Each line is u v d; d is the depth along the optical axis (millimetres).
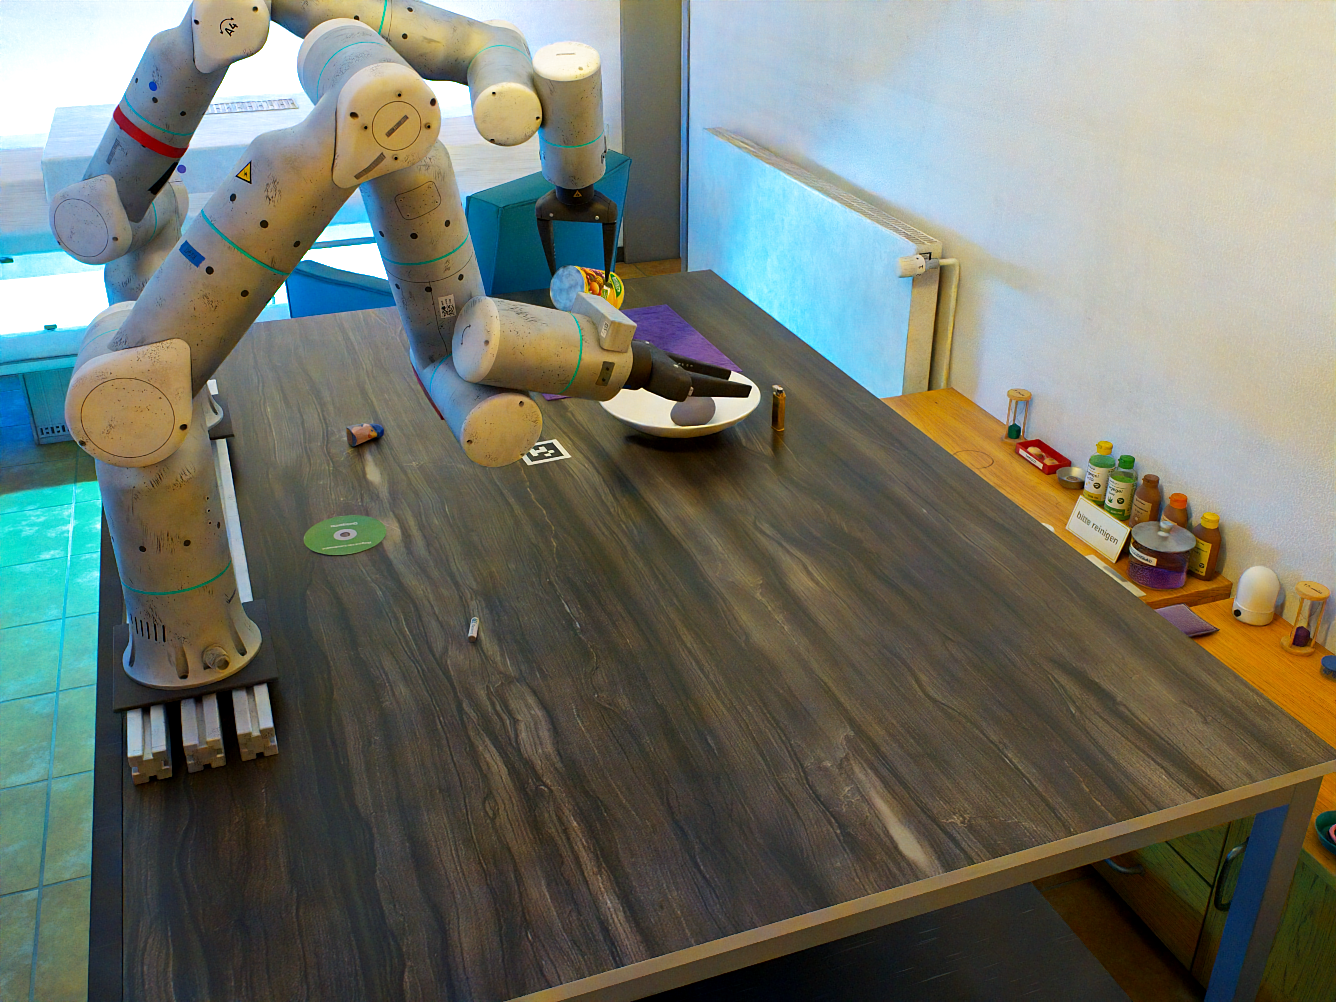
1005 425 3049
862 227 3339
